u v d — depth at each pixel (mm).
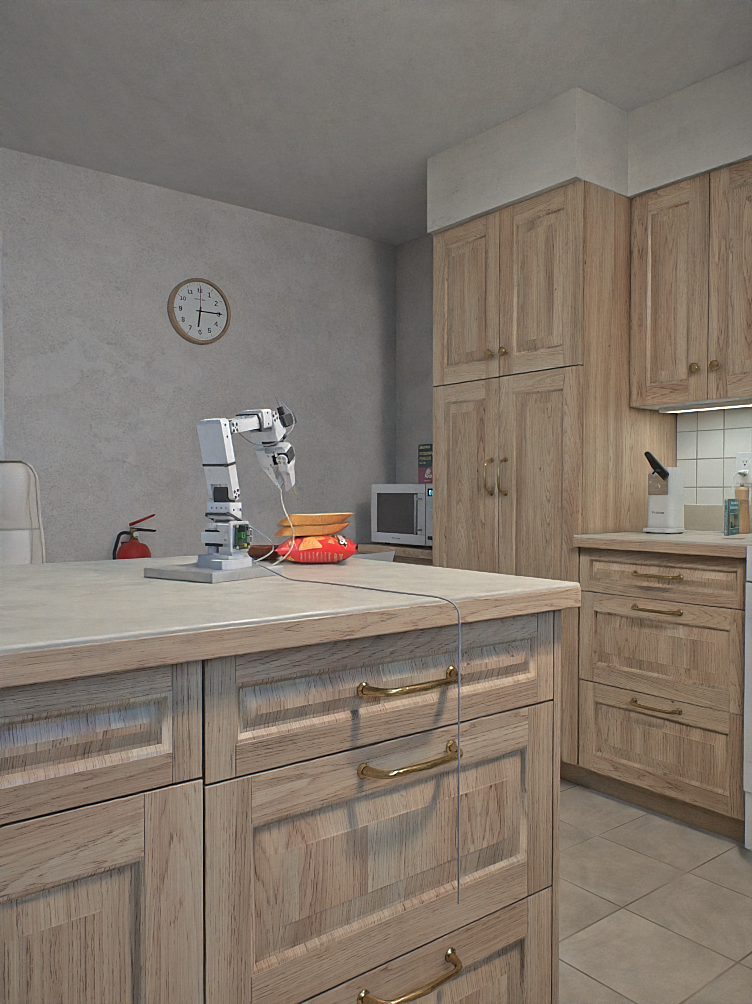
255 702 968
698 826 2506
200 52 2515
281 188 3642
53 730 824
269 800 980
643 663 2582
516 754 1270
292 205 3858
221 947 943
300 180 3548
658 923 1969
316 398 4170
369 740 1075
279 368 4028
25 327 3276
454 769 1185
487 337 3099
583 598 2759
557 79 2677
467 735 1191
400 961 1117
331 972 1043
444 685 1099
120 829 865
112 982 866
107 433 3494
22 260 3264
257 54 2526
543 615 1293
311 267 4135
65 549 3392
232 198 3766
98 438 3470
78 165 3387
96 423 3463
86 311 3428
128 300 3541
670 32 2402
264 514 3990
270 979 986
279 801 989
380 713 1086
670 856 2332
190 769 914
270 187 3630
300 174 3481
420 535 3692
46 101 2832
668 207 2804
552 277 2847
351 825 1062
